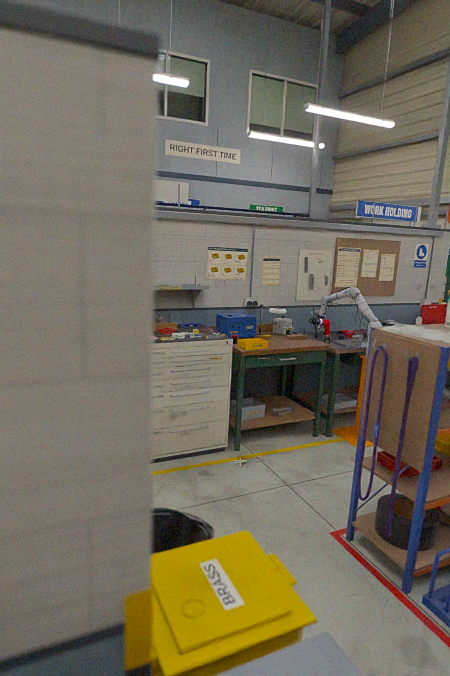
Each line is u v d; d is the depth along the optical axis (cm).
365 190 872.2
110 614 72.4
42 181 54.9
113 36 54.5
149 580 74.2
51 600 67.4
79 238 58.1
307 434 426.3
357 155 887.0
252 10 834.8
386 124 646.3
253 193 881.7
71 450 63.8
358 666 192.1
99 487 66.8
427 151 737.9
